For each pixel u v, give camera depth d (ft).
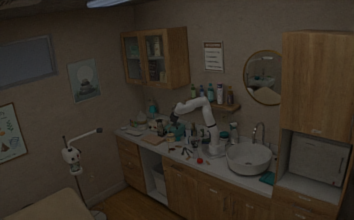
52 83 8.109
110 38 9.430
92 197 10.155
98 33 9.006
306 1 5.430
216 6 7.263
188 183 8.001
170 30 7.821
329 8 5.105
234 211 6.931
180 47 8.302
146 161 9.926
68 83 8.553
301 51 4.264
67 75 8.464
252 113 7.651
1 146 7.113
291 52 4.407
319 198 4.929
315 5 5.313
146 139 9.113
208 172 7.065
